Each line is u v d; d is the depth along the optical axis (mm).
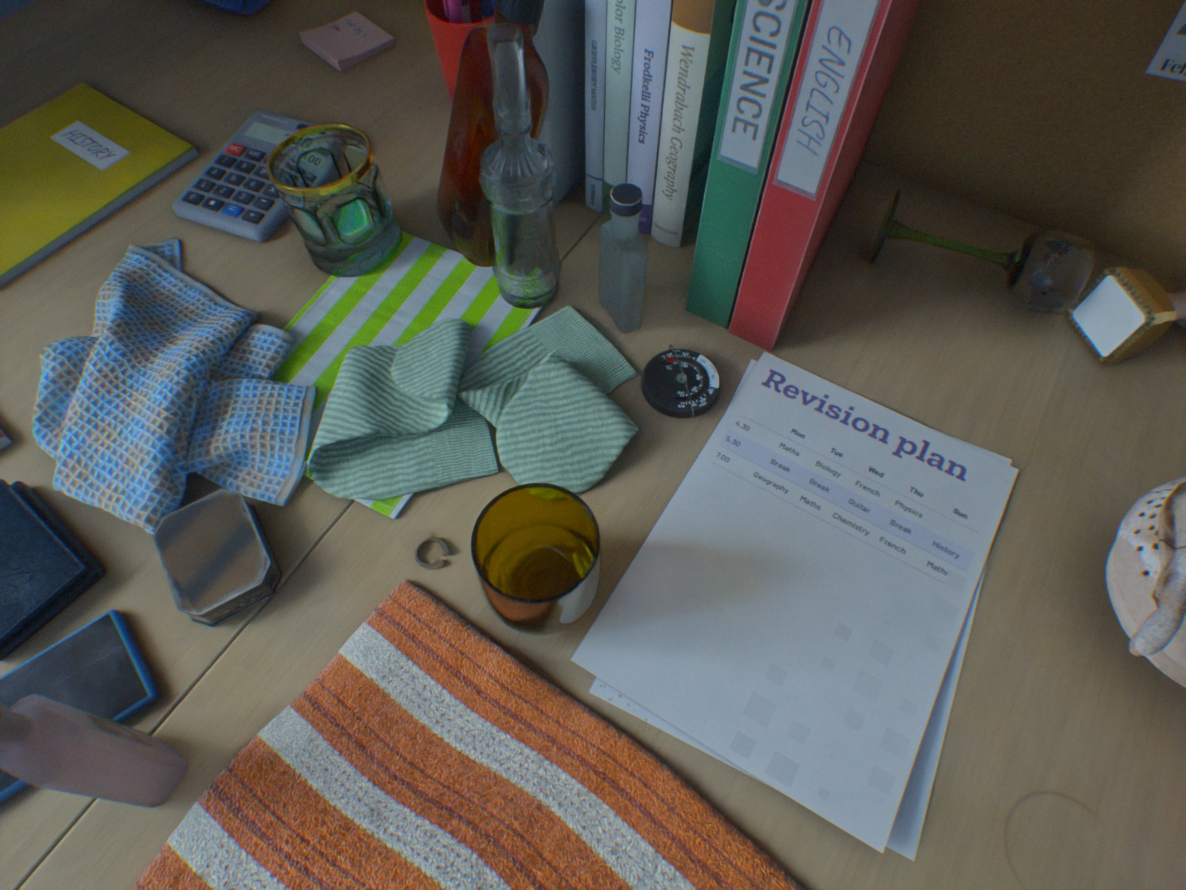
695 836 434
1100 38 566
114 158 727
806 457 569
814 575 520
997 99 636
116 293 614
